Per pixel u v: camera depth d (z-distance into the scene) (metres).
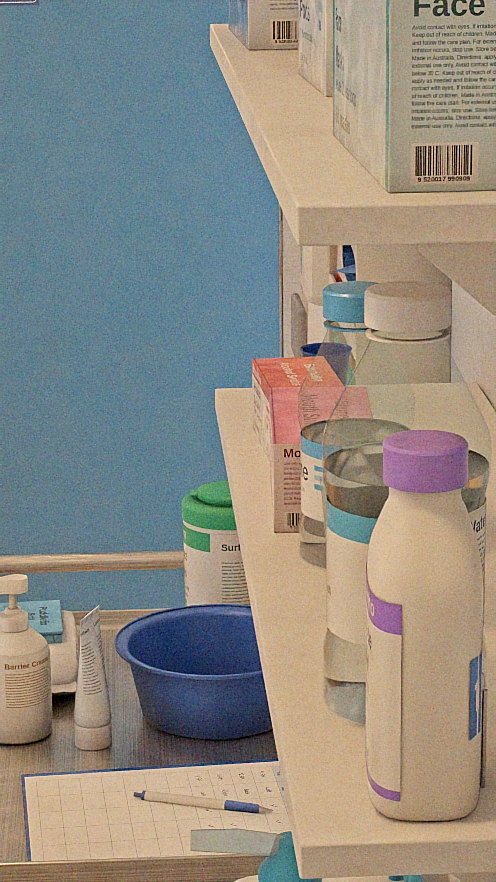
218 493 2.569
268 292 4.083
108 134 3.989
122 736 2.391
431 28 0.972
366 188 1.004
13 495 4.157
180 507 4.182
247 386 4.128
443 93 0.980
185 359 4.107
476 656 1.049
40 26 3.932
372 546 1.064
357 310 1.376
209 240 4.051
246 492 1.584
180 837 2.143
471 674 1.046
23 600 4.213
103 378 4.108
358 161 1.077
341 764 1.131
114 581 4.214
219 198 4.032
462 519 1.051
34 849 2.122
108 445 4.142
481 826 1.060
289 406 1.568
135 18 3.938
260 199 4.037
